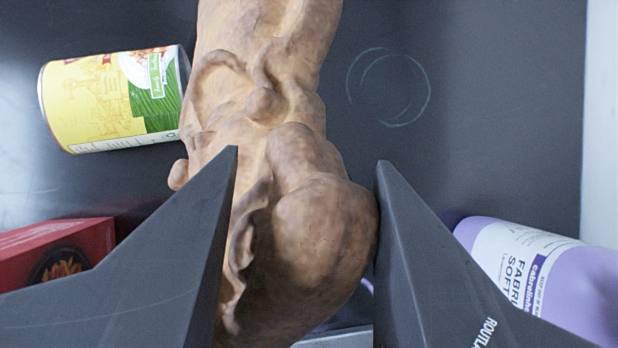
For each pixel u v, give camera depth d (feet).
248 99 0.400
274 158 0.337
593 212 1.356
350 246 0.288
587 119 1.380
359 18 1.312
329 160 0.343
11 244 0.892
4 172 1.254
